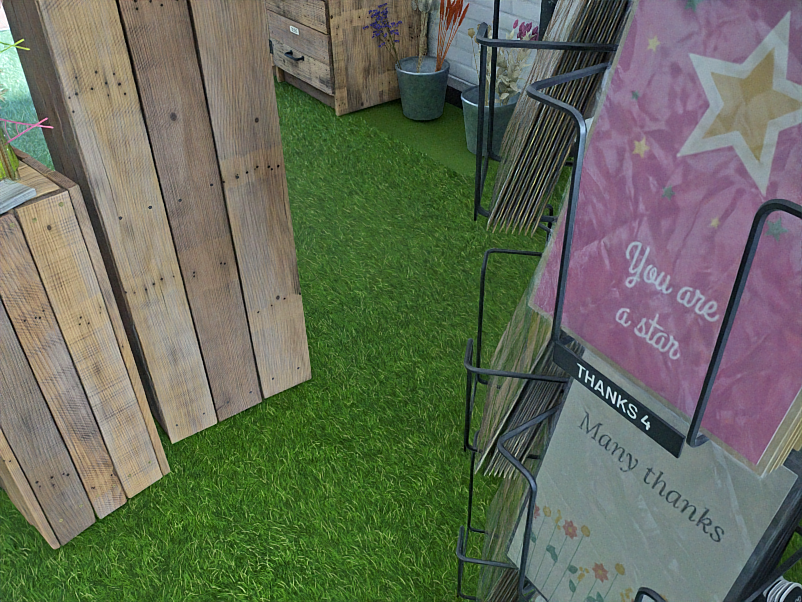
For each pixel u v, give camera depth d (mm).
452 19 2893
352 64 2887
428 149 2726
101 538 1359
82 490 1322
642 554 362
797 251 233
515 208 377
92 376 1241
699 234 261
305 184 2506
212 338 1465
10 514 1406
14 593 1277
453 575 1295
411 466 1489
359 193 2443
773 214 239
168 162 1228
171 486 1453
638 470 358
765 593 985
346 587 1270
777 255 239
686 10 256
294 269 1507
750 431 252
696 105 257
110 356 1254
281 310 1539
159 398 1457
